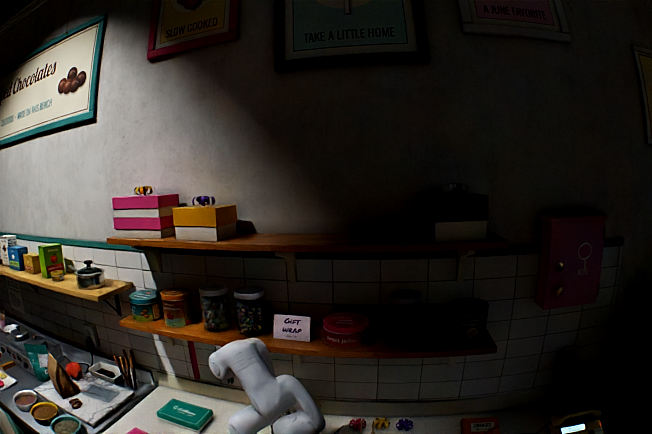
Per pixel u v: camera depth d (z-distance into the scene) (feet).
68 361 4.475
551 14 3.015
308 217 3.781
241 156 3.888
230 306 4.012
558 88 3.128
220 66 3.878
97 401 3.467
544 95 3.176
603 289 3.098
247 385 2.295
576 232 2.922
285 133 3.773
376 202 3.630
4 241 4.405
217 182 3.966
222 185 3.956
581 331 3.177
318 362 3.843
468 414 3.471
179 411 3.565
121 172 4.255
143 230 3.588
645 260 2.950
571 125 3.127
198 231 3.446
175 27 3.933
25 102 4.686
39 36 4.628
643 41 2.725
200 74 3.936
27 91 4.667
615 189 3.036
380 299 3.664
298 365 3.895
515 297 3.355
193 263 4.073
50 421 2.723
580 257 2.920
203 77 3.929
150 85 4.091
